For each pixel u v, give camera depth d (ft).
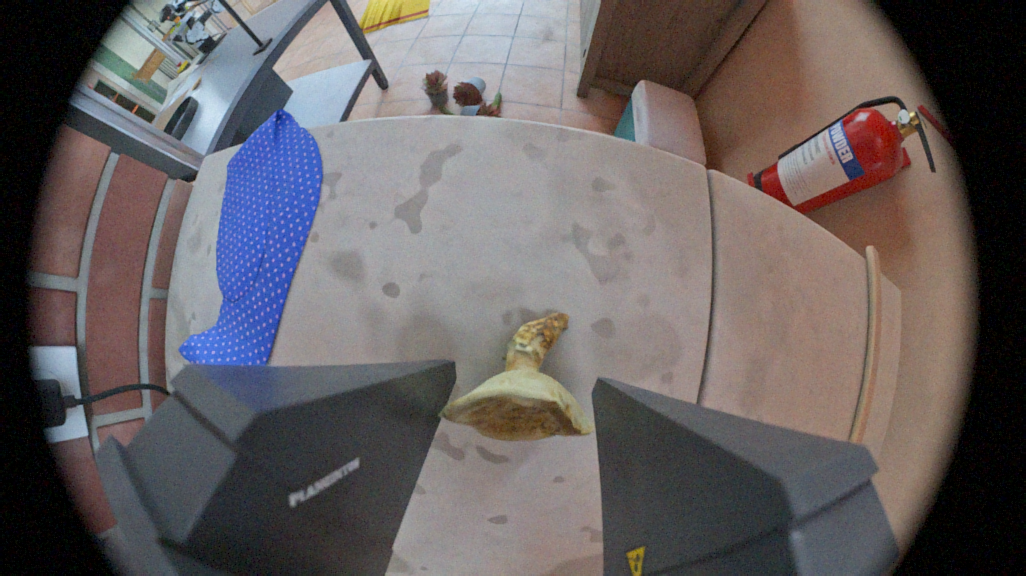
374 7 4.022
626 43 2.351
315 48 3.975
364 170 0.445
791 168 1.043
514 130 0.439
